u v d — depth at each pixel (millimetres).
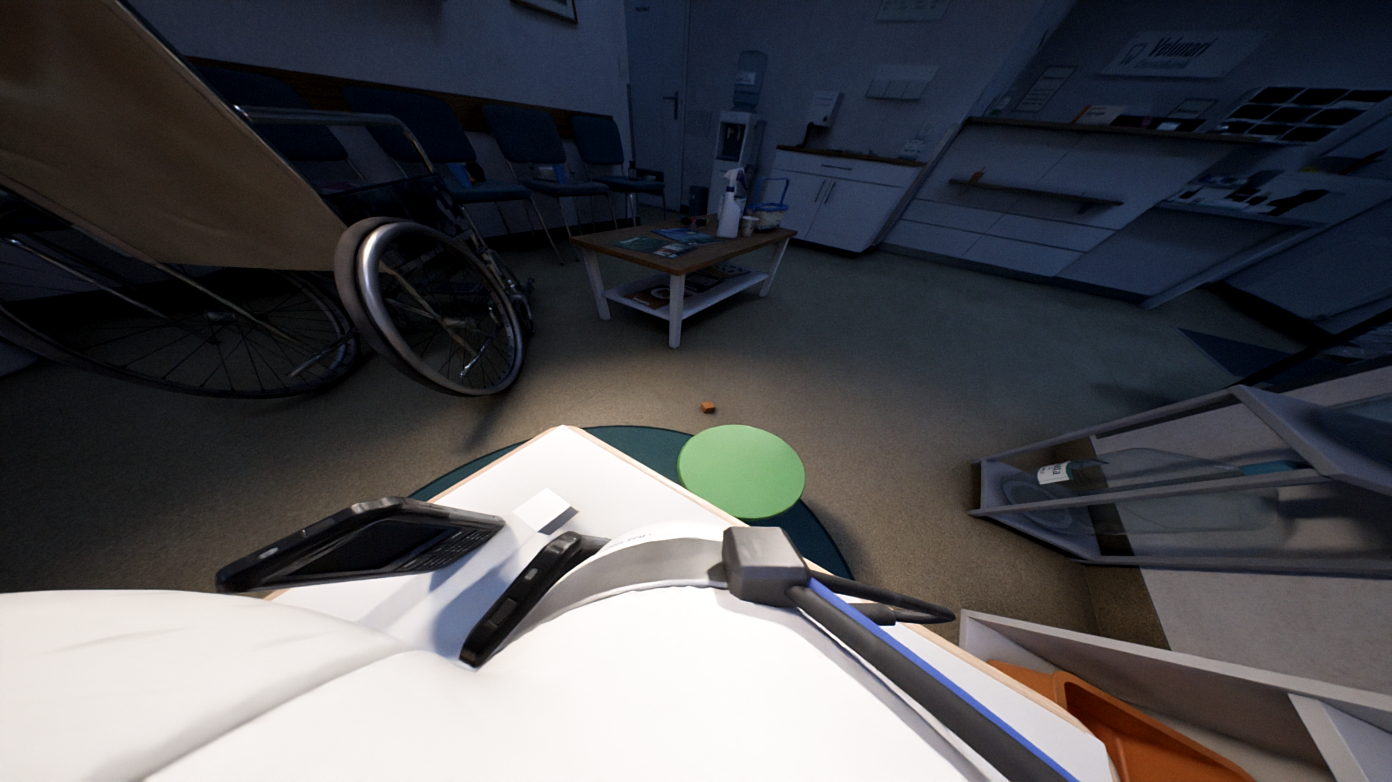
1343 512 482
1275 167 2511
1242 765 402
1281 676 299
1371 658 390
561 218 2172
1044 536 711
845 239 2475
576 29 1572
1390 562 406
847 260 2546
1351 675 393
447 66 1328
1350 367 586
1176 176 1812
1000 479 831
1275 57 2204
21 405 782
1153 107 2582
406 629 184
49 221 720
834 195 2281
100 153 419
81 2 312
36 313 1005
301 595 191
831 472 856
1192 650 508
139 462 697
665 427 928
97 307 1078
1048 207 2166
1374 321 851
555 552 119
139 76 360
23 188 458
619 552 57
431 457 776
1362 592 425
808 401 1086
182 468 696
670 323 1142
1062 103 2790
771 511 467
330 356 1034
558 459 285
